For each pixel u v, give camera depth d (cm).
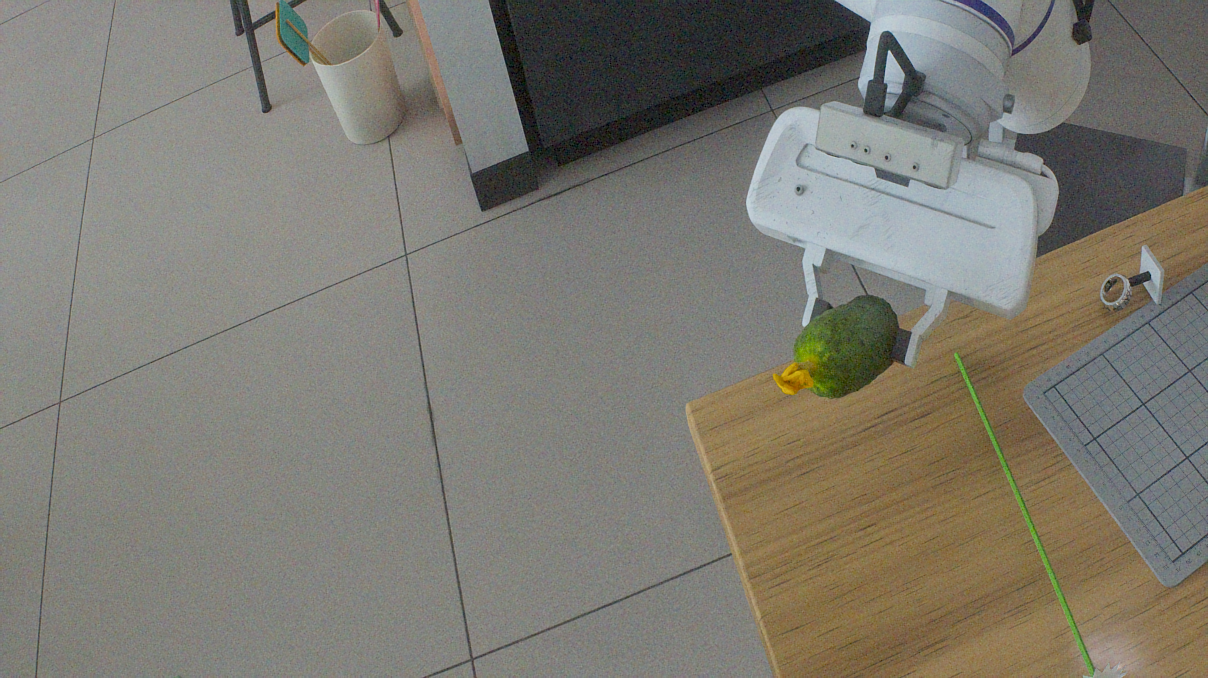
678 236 200.9
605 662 155.6
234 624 170.8
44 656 173.8
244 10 237.5
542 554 167.9
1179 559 69.1
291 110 248.3
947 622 70.5
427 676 159.5
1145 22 211.4
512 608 163.5
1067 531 72.4
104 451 198.3
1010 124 84.7
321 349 202.1
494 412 185.6
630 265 199.0
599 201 210.1
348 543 175.8
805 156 72.0
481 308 200.0
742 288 190.8
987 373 81.0
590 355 188.7
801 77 220.0
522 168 211.0
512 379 189.0
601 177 213.9
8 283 234.6
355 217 221.7
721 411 83.8
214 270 221.4
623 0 192.0
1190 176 185.9
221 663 167.1
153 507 188.1
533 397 185.9
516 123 204.7
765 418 82.6
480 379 190.4
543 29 191.1
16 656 174.8
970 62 66.2
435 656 161.2
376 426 188.8
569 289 198.5
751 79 217.8
